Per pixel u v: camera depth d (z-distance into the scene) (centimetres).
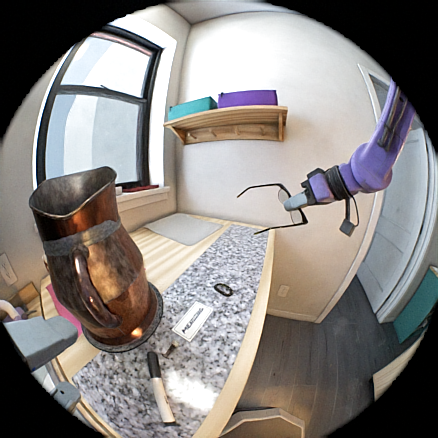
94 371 8.0
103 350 12.6
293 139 53.0
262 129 51.0
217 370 14.3
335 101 31.0
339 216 55.4
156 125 67.3
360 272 116.5
